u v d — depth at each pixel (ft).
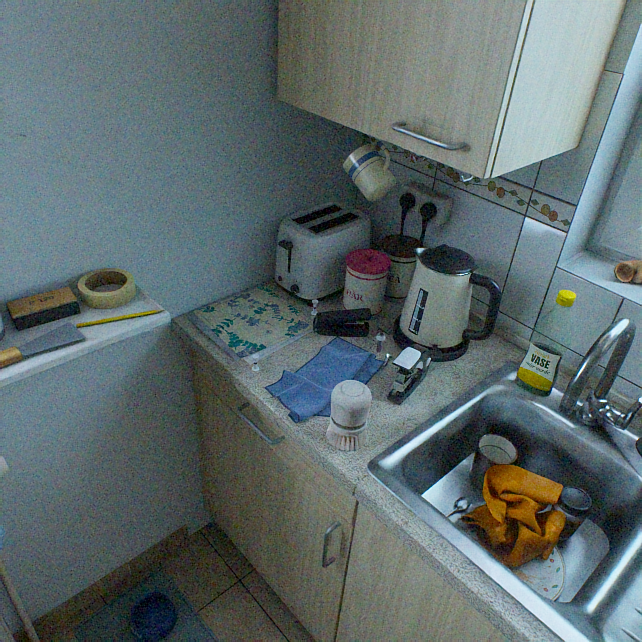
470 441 4.076
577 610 2.709
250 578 5.668
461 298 3.985
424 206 4.419
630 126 3.705
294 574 4.727
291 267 4.552
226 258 4.505
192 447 5.335
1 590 4.541
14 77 2.922
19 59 2.899
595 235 4.170
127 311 3.541
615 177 3.915
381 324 4.532
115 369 4.271
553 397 3.944
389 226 5.051
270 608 5.438
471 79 2.825
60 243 3.510
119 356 4.238
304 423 3.593
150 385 4.593
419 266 4.020
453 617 3.213
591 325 3.948
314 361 4.085
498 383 4.026
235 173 4.171
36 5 2.839
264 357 4.097
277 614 5.396
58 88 3.088
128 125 3.451
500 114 2.790
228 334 4.260
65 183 3.357
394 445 3.482
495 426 4.077
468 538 2.987
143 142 3.569
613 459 3.513
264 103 4.053
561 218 3.832
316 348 4.223
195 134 3.793
